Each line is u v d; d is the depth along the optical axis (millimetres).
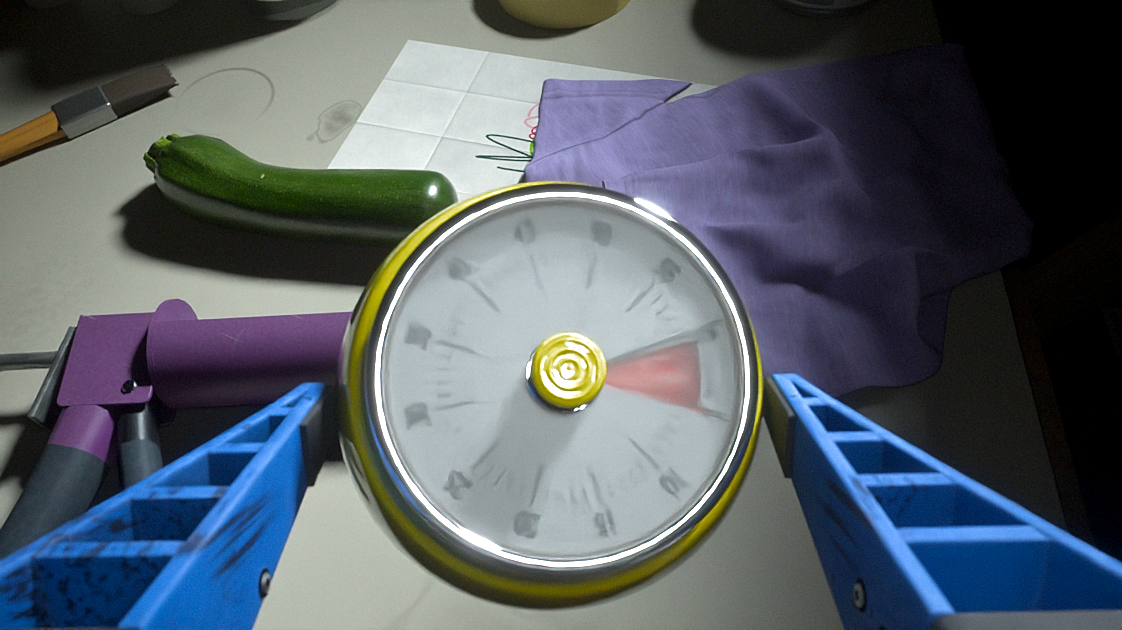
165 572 92
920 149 534
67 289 539
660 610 407
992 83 1593
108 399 446
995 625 81
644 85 600
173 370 444
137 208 573
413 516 134
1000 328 478
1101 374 1117
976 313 484
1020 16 1689
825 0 621
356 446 136
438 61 633
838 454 116
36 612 97
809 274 493
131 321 466
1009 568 96
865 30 621
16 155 609
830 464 114
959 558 96
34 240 563
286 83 632
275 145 597
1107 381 1110
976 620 81
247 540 110
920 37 613
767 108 570
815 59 608
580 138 575
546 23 642
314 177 518
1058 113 1541
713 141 562
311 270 534
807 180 520
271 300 523
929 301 488
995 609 98
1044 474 430
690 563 418
